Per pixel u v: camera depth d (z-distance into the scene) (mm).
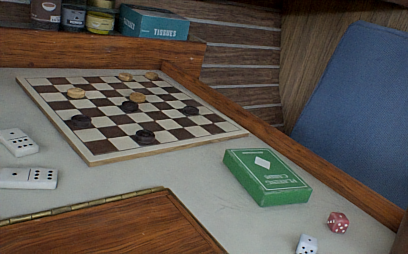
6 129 402
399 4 898
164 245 308
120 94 567
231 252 318
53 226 299
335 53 1024
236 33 1150
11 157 371
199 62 821
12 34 574
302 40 1218
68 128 434
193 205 367
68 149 408
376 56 934
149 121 502
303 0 1203
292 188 403
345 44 1003
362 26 986
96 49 666
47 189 339
